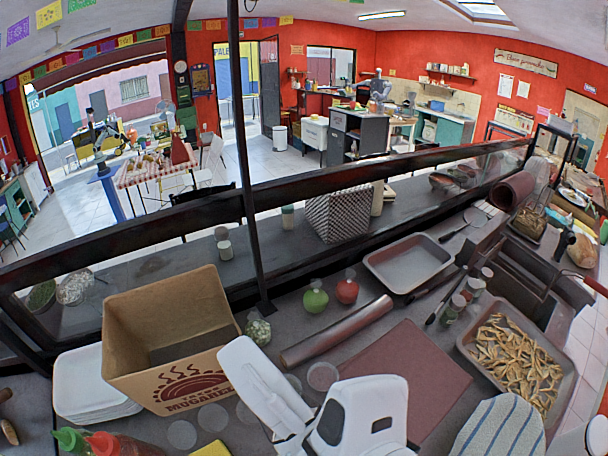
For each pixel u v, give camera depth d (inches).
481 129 156.02
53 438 8.16
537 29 66.76
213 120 185.98
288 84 200.30
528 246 29.84
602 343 37.85
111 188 84.25
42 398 10.66
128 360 13.47
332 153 134.18
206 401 14.78
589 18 27.23
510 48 106.83
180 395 12.93
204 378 13.06
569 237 23.39
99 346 14.75
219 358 7.16
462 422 12.81
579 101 141.11
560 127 41.90
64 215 108.51
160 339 18.35
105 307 13.52
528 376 13.88
